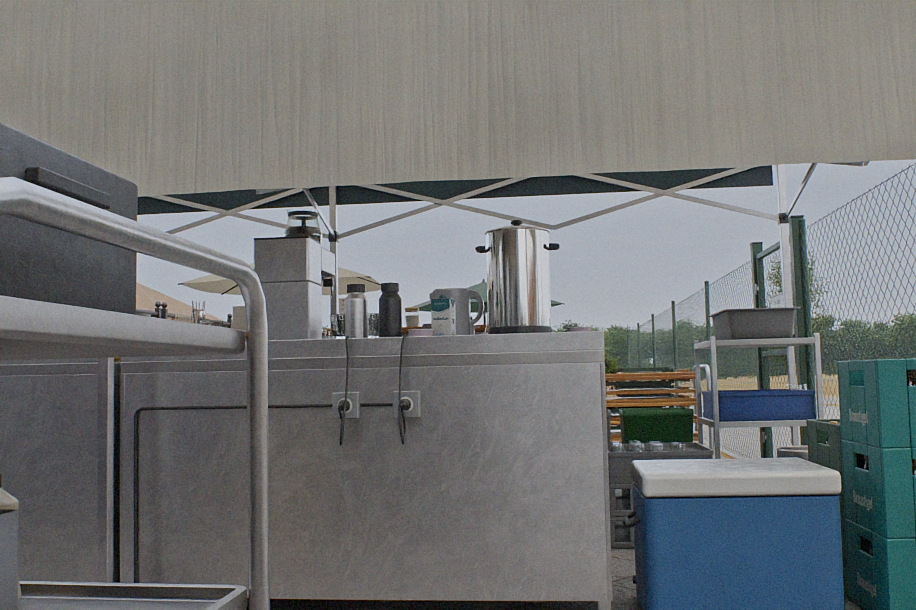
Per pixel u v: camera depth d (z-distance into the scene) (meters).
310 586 2.806
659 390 7.158
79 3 2.827
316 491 2.830
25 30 2.843
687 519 2.726
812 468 2.767
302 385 2.865
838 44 2.519
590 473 2.733
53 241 0.757
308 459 2.841
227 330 0.964
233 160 2.704
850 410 2.938
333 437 2.838
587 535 2.718
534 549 2.733
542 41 2.628
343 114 2.679
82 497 2.921
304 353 2.873
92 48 2.800
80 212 0.621
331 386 2.853
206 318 17.378
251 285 0.987
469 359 2.808
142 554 2.880
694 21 2.581
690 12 2.586
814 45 2.526
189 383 2.910
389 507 2.798
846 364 2.967
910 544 2.621
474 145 2.624
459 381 2.806
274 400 2.871
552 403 2.765
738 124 2.545
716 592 2.697
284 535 2.830
